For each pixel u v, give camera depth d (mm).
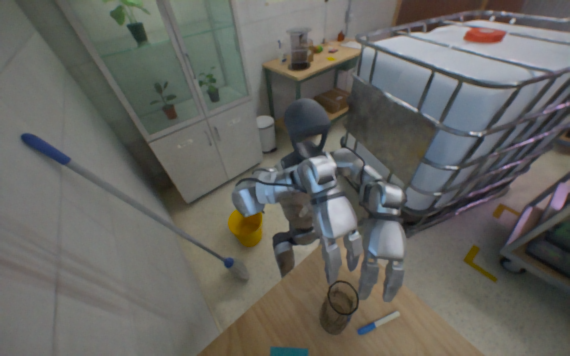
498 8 2425
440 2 2786
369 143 1562
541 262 1241
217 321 1323
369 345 540
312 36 2433
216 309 1397
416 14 3046
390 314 575
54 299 331
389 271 414
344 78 3213
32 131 549
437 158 1129
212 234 1801
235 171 2122
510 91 895
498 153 1144
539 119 1117
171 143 1558
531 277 1376
